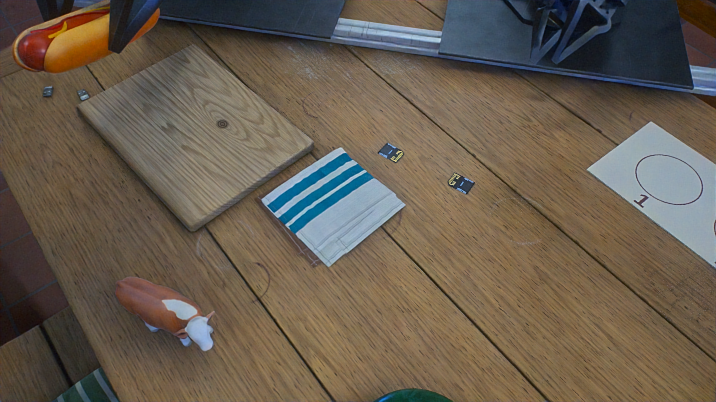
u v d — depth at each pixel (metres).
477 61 0.899
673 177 0.763
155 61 0.903
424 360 0.614
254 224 0.718
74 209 0.731
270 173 0.749
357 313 0.646
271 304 0.653
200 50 0.892
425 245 0.700
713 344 0.626
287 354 0.617
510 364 0.612
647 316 0.645
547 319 0.642
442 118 0.831
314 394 0.591
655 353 0.619
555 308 0.651
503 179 0.764
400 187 0.754
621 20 0.897
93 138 0.804
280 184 0.748
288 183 0.741
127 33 0.409
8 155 0.785
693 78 0.841
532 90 0.867
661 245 0.702
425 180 0.761
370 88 0.868
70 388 0.865
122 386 0.596
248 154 0.764
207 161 0.756
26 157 0.783
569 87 0.871
